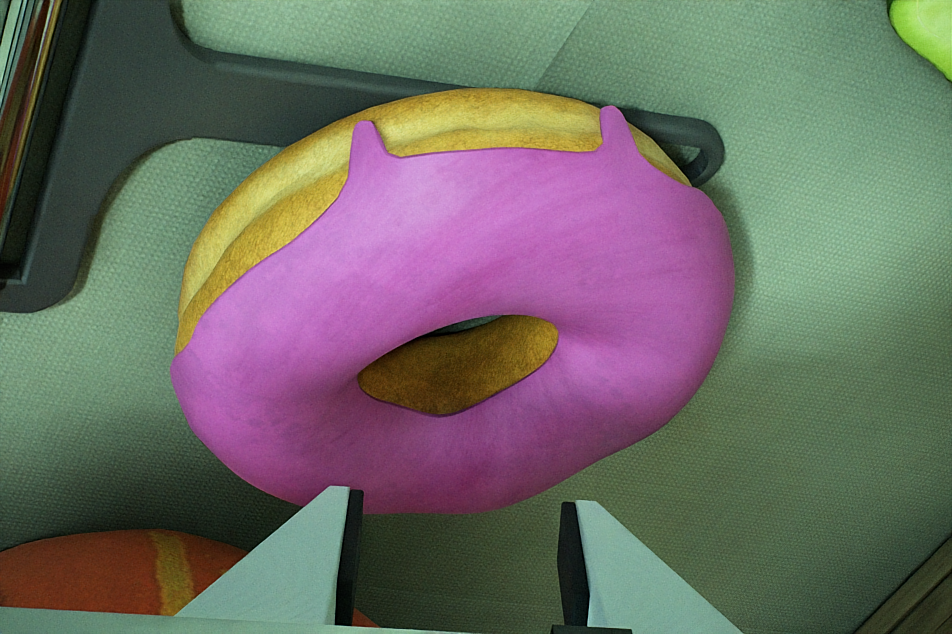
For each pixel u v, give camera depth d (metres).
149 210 0.362
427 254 0.327
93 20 0.322
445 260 0.328
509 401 0.372
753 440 0.457
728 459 0.461
